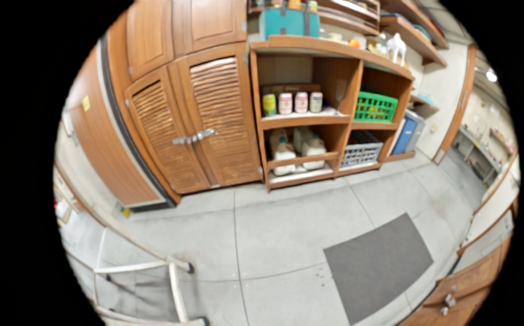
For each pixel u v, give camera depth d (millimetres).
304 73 959
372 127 767
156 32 211
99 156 324
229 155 785
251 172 914
